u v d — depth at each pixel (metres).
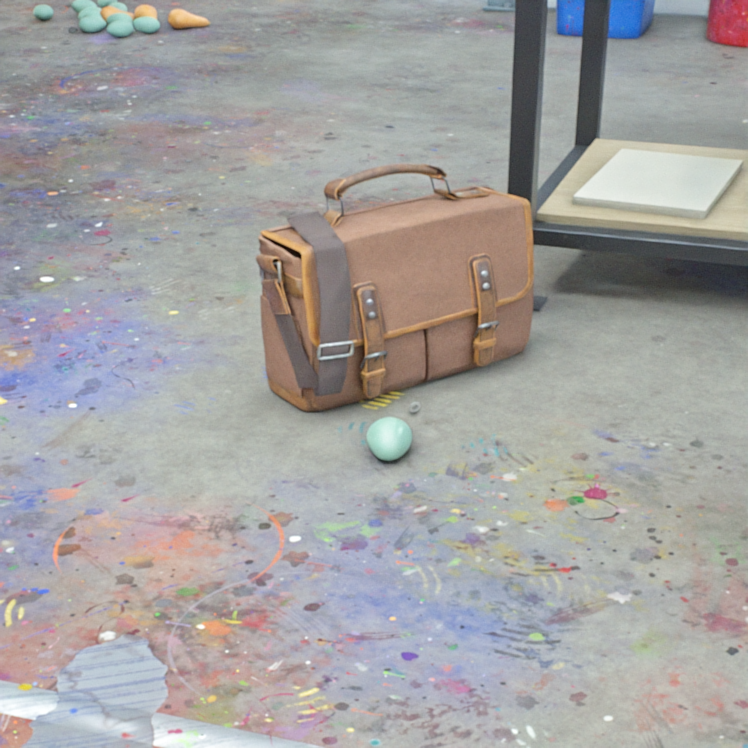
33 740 1.442
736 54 4.032
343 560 1.732
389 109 3.555
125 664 1.552
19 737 1.447
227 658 1.560
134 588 1.683
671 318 2.375
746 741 1.429
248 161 3.181
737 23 4.079
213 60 4.038
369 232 1.975
